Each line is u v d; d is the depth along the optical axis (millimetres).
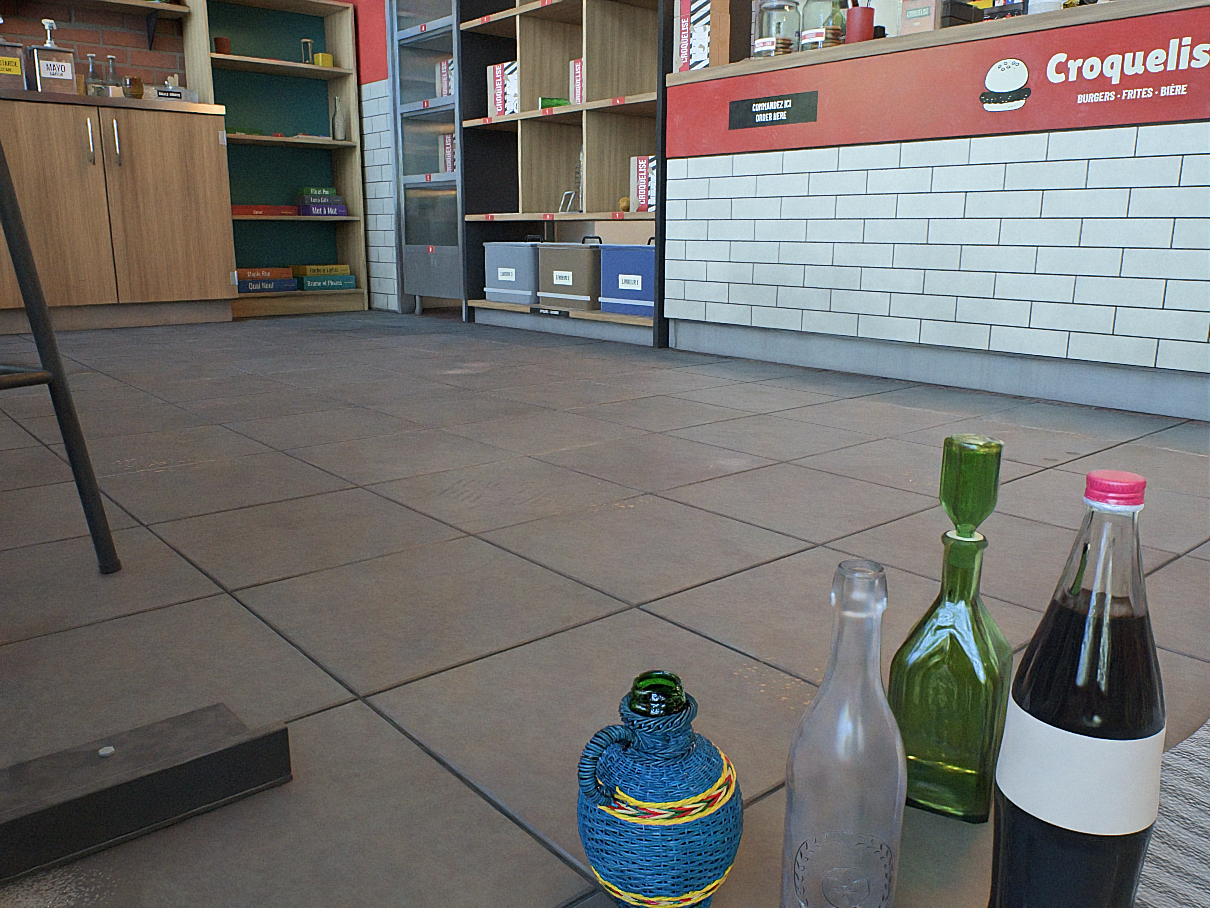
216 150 4065
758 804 688
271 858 625
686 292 3218
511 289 4099
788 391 2475
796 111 2770
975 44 2340
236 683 867
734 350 3148
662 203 3254
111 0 3994
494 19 3796
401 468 1654
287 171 4800
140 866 615
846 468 1671
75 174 3737
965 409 2239
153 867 614
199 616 1016
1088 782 435
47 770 714
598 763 567
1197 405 2122
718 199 3050
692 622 1008
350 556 1207
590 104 3439
